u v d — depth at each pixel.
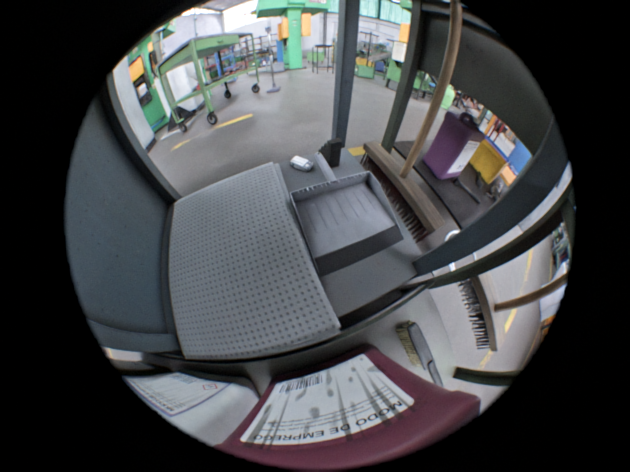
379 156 0.488
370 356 0.217
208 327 0.223
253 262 0.309
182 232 0.338
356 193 0.448
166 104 1.167
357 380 0.149
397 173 0.447
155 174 0.320
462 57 0.123
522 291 0.315
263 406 0.105
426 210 0.375
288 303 0.269
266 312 0.256
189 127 1.274
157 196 0.361
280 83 2.014
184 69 0.916
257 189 0.415
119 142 0.141
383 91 1.867
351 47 0.252
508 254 0.124
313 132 0.980
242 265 0.304
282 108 1.258
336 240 0.370
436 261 0.258
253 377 0.233
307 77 2.288
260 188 0.417
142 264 0.226
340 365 0.226
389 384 0.107
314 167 0.509
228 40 0.680
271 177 0.439
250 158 0.834
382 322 0.325
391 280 0.321
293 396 0.139
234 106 1.445
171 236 0.329
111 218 0.135
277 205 0.387
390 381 0.112
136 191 0.249
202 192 0.413
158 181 0.338
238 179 0.437
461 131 0.313
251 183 0.427
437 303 0.431
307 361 0.274
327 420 0.067
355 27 0.192
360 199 0.436
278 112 1.203
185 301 0.244
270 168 0.460
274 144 0.904
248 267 0.303
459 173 0.489
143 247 0.250
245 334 0.228
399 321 0.323
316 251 0.355
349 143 0.912
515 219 0.087
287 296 0.276
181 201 0.396
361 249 0.358
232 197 0.401
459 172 0.486
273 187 0.418
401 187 0.431
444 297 0.439
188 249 0.313
